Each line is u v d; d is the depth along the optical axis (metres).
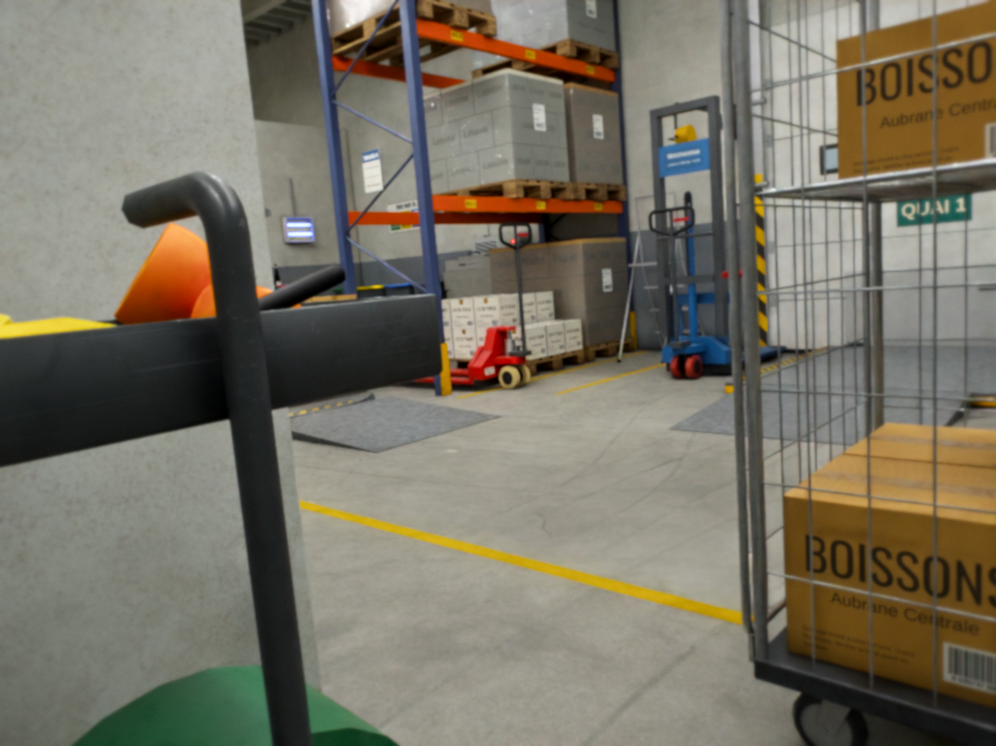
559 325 6.617
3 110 0.823
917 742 1.327
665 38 6.939
